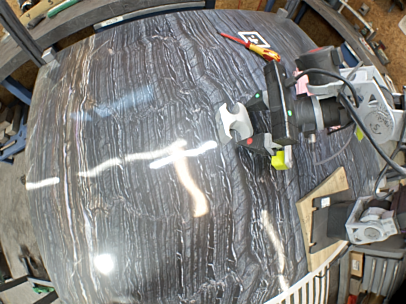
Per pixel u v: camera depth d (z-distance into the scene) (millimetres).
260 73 350
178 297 197
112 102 321
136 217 249
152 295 197
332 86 117
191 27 409
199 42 383
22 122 981
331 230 188
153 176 273
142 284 205
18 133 946
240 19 440
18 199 954
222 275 212
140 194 262
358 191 243
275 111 168
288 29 447
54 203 249
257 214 249
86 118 309
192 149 288
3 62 324
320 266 194
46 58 365
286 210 248
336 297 527
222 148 289
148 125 303
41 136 296
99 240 232
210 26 413
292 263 208
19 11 444
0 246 719
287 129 148
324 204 220
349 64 573
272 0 961
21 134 941
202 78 340
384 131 66
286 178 268
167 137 295
